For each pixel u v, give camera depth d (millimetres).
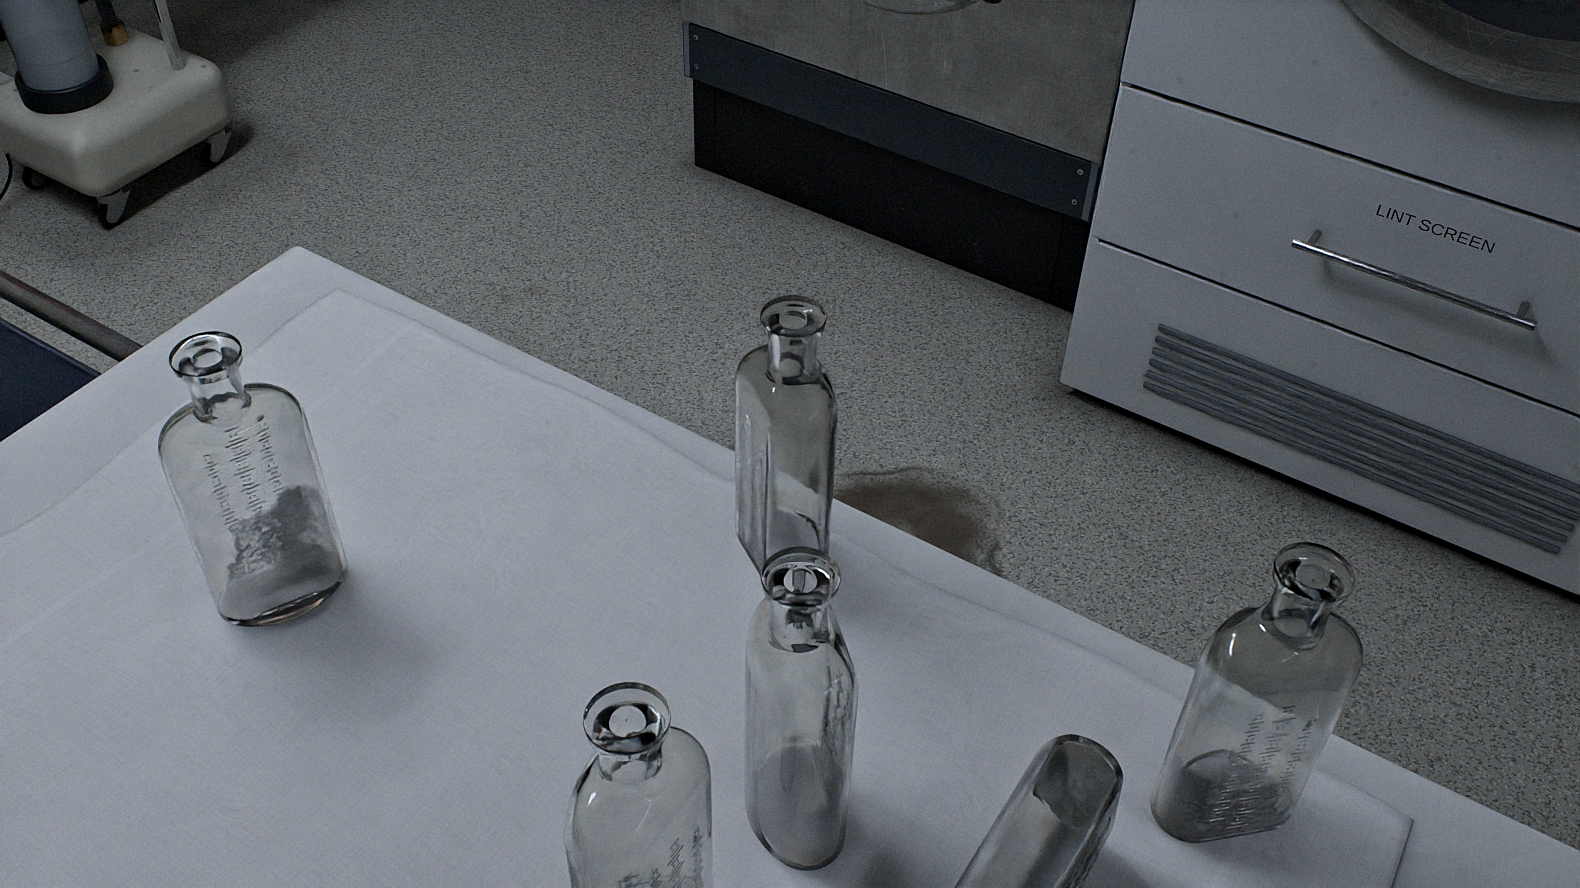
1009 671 813
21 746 765
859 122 2447
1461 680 1944
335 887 712
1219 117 1883
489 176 2720
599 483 909
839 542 878
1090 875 726
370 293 1038
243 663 806
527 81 2960
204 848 725
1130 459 2226
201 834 731
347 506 891
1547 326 1807
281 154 2755
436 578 852
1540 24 1571
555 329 2412
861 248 2589
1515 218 1749
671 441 939
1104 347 2210
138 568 852
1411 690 1930
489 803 747
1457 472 1996
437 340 1001
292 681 798
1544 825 1790
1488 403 1915
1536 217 1739
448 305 2450
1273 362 2060
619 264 2540
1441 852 740
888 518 2126
